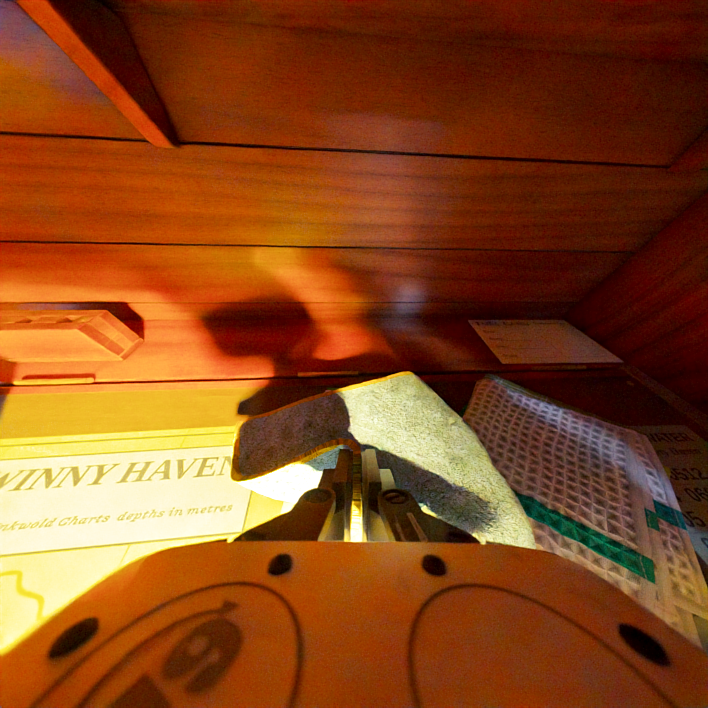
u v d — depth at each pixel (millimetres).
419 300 309
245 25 125
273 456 144
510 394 195
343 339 286
